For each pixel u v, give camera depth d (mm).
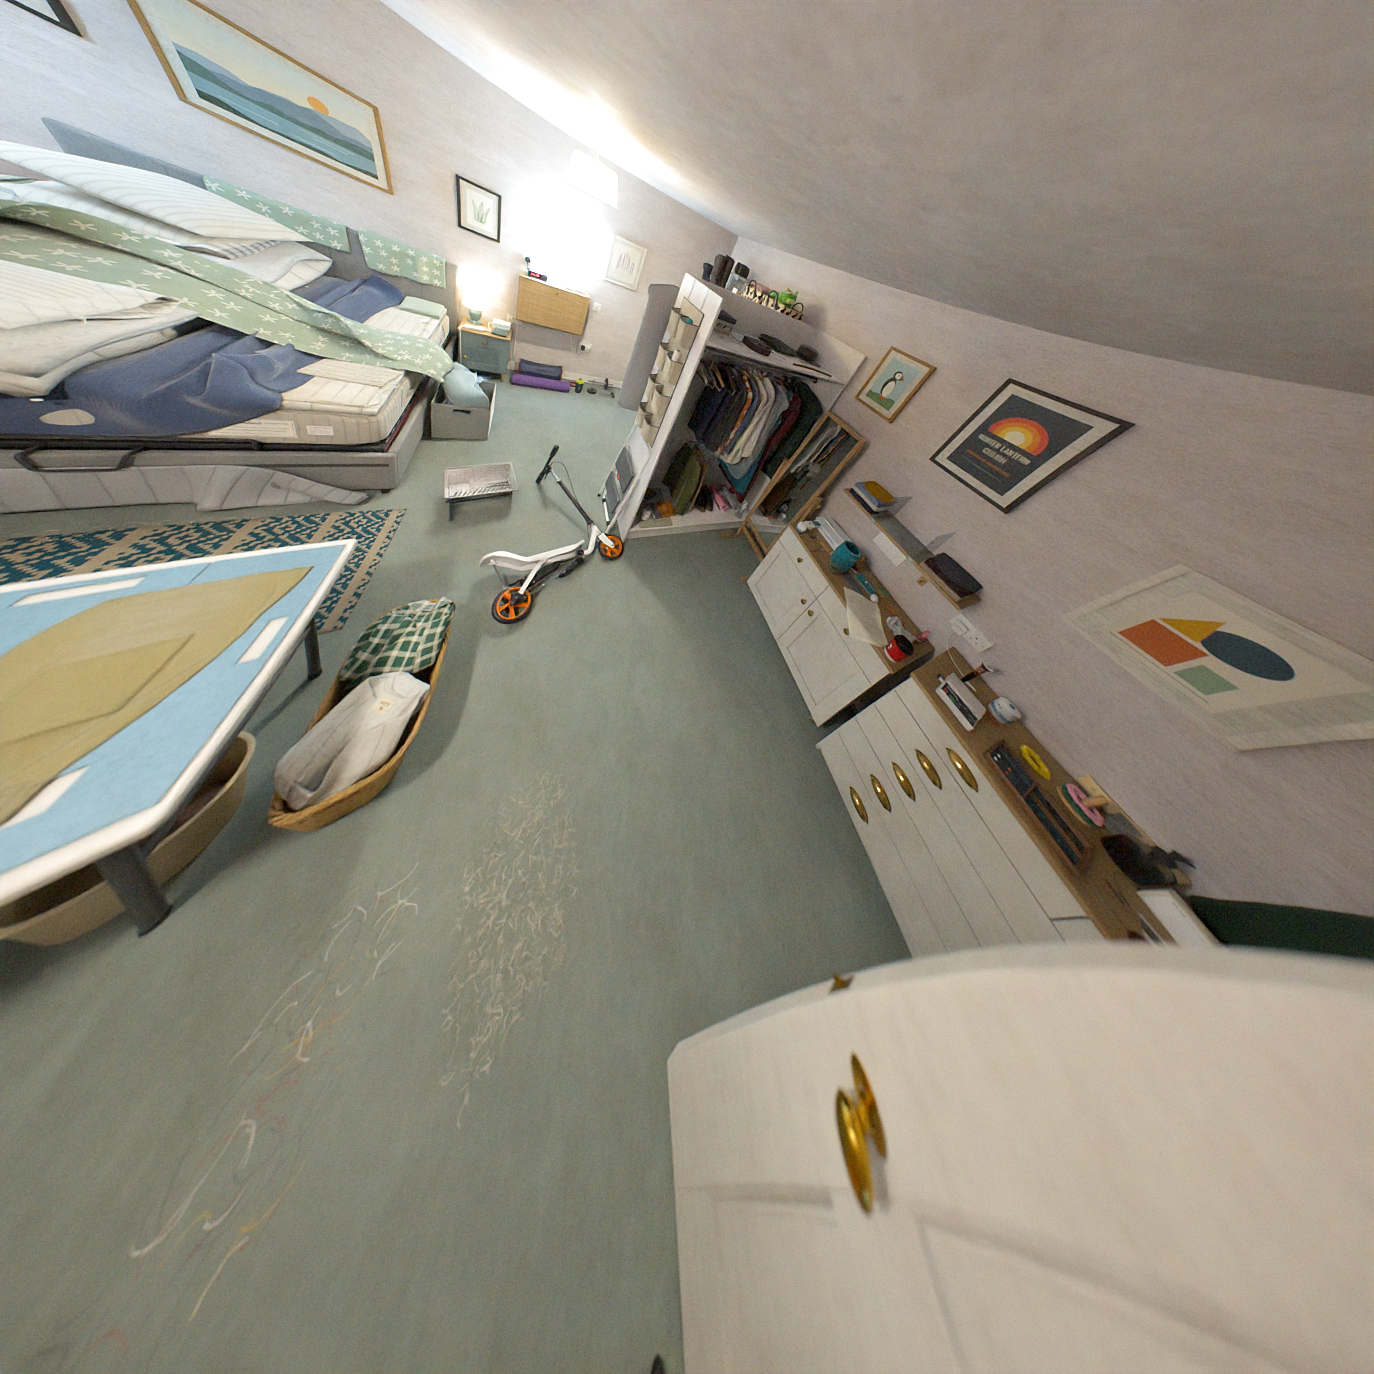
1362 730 1137
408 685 1293
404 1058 1088
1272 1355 459
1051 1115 538
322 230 2712
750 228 2787
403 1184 1030
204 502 1756
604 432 3568
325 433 1839
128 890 984
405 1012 1115
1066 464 1499
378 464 1992
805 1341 824
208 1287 964
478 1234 1031
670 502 2826
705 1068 1052
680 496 2701
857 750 1709
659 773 1571
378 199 2770
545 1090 1118
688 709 1798
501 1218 1043
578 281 3614
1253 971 434
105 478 1660
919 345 2072
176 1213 985
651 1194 1112
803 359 2509
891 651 1621
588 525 2396
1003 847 1295
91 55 2282
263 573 1086
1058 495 1526
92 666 910
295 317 2061
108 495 1698
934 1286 651
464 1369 984
